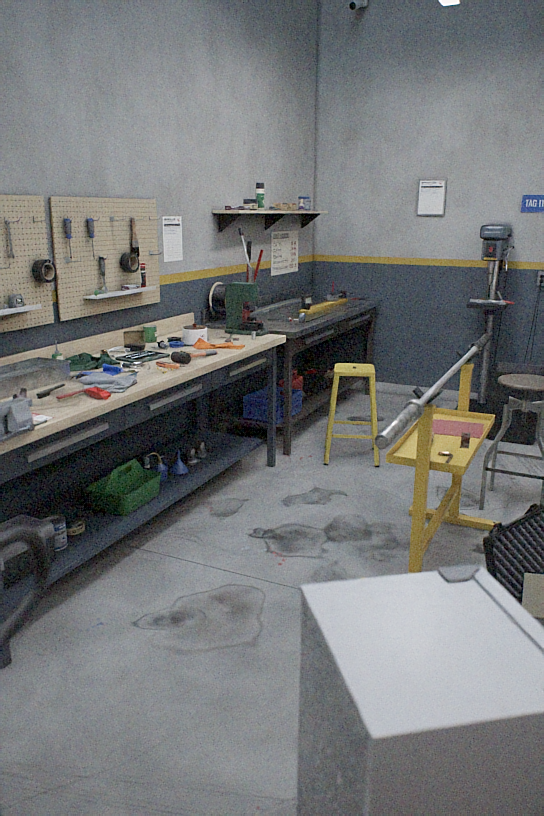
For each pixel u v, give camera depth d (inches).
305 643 60.79
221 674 101.34
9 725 91.07
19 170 126.66
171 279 175.64
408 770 45.11
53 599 120.57
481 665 50.75
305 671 61.35
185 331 159.98
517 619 56.52
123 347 156.82
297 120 231.38
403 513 155.83
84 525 129.24
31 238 130.12
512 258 228.38
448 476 177.81
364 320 239.99
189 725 91.26
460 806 46.98
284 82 219.17
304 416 206.87
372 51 231.17
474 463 187.13
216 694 97.14
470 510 157.61
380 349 256.10
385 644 53.13
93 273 147.15
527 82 213.76
